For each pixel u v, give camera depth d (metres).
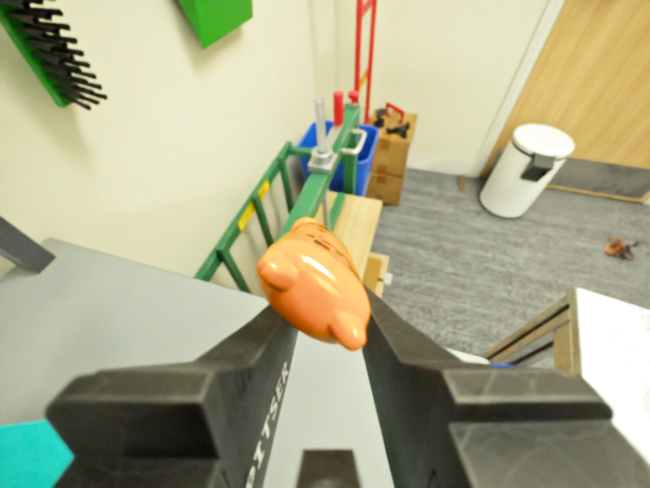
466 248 1.454
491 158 1.665
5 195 0.345
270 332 0.083
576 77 1.251
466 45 1.293
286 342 0.098
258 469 0.076
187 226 0.678
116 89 0.448
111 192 0.477
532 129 1.337
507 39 1.231
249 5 0.651
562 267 1.362
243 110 0.797
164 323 0.309
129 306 0.323
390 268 1.397
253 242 1.035
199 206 0.705
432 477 0.055
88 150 0.427
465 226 1.546
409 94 1.535
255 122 0.872
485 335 1.175
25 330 0.309
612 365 0.294
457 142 1.662
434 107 1.548
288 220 0.559
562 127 1.424
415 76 1.457
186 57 0.566
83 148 0.420
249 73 0.785
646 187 1.519
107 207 0.476
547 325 0.387
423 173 1.837
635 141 1.370
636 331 0.315
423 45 1.343
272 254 0.066
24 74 0.337
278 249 0.069
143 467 0.051
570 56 1.202
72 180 0.415
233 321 0.307
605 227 1.504
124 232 0.518
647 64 1.144
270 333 0.082
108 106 0.442
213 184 0.740
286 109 1.061
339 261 0.074
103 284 0.343
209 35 0.557
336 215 0.893
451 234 1.515
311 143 1.223
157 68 0.509
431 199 1.685
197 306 0.320
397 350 0.074
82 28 0.384
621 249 1.368
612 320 0.324
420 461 0.061
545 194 1.677
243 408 0.064
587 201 1.628
